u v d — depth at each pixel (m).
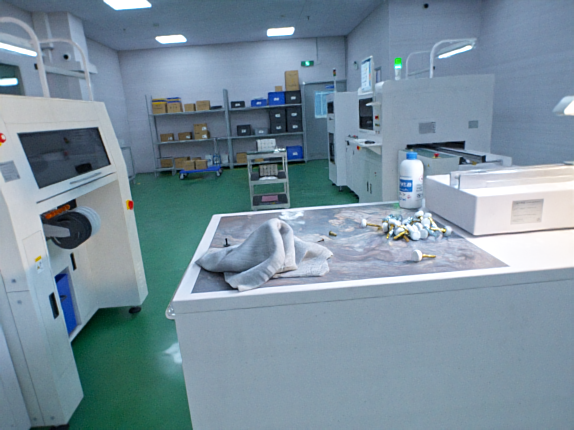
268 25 8.451
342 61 10.363
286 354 0.775
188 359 0.767
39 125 1.748
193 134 10.674
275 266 0.768
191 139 10.495
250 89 10.438
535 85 5.736
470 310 0.769
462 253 0.857
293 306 0.748
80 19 6.763
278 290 0.744
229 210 5.762
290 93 9.971
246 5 6.785
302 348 0.773
